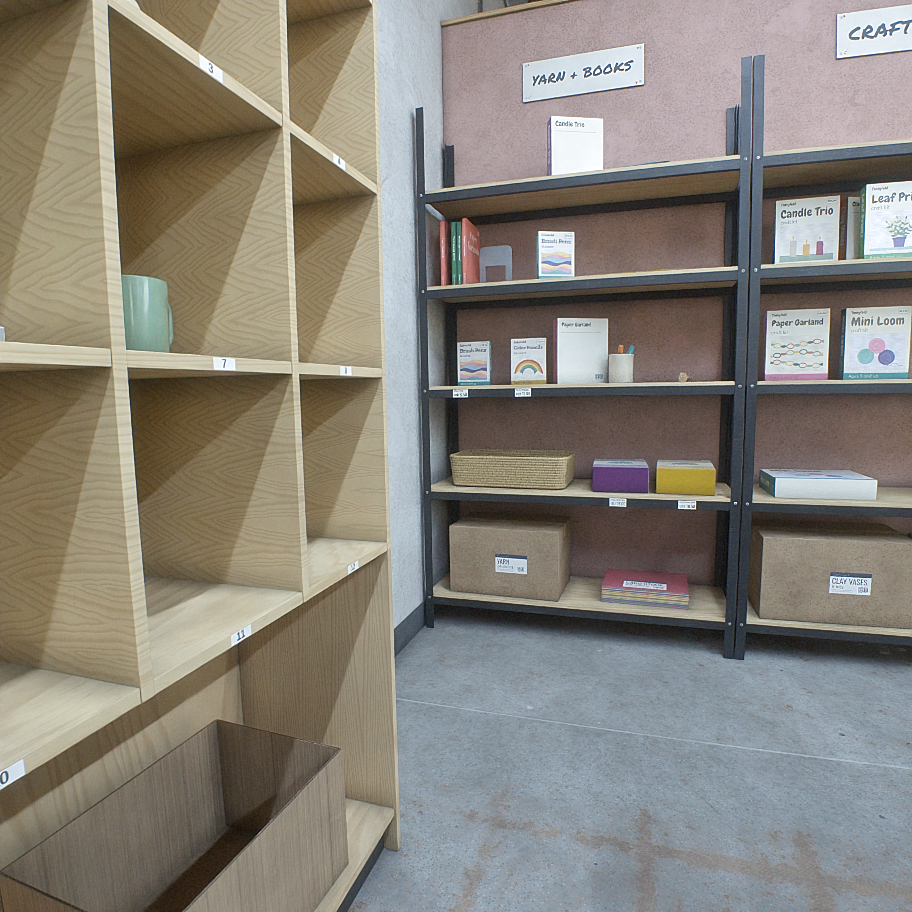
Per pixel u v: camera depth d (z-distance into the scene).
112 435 0.531
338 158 0.898
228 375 0.806
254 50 0.758
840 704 1.685
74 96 0.503
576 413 2.418
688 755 1.472
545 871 1.119
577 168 2.094
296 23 1.039
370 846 1.065
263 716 1.237
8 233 0.543
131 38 0.554
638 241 2.271
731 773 1.396
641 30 2.178
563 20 2.256
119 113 0.704
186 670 0.616
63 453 0.552
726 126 2.133
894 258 1.727
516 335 2.455
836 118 2.025
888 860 1.108
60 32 0.500
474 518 2.420
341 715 1.178
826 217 1.901
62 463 0.554
